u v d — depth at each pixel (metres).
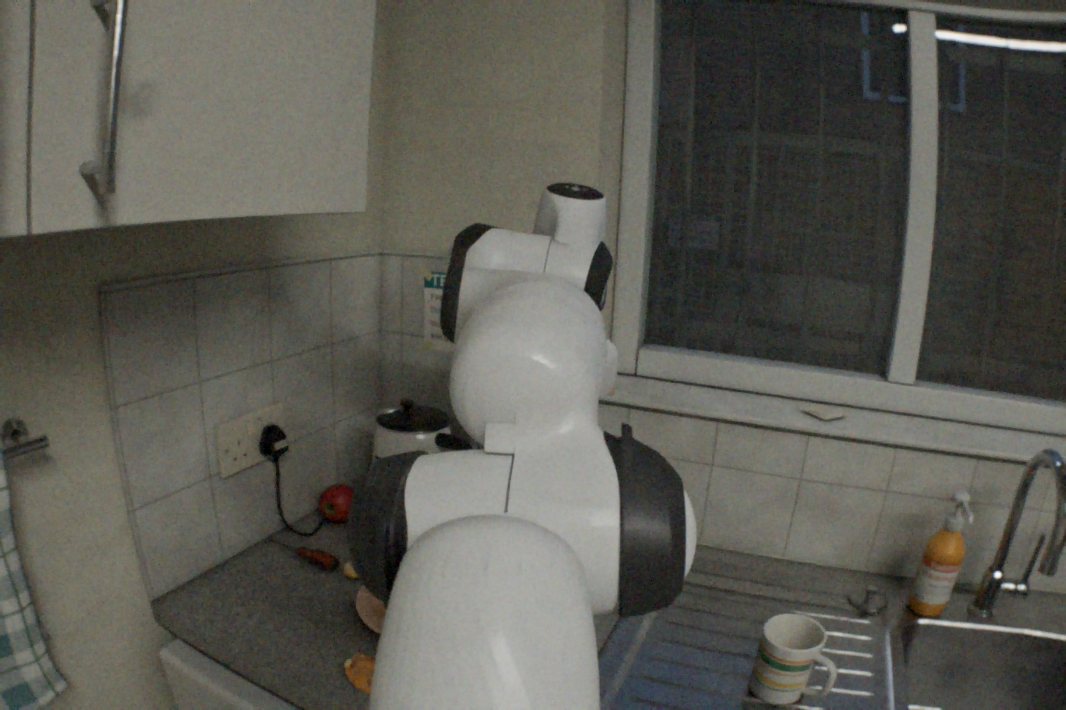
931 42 0.881
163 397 0.812
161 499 0.820
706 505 1.078
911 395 1.024
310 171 0.616
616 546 0.350
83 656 0.687
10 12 0.305
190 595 0.839
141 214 0.443
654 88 1.123
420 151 1.175
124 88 0.401
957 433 0.932
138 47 0.402
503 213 1.134
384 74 1.167
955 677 0.790
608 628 0.856
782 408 1.058
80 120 0.372
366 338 1.239
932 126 0.918
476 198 1.149
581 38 1.013
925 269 0.975
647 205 1.163
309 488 1.131
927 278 0.976
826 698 0.683
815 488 0.995
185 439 0.856
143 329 0.768
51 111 0.348
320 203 0.638
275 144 0.565
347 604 0.877
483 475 0.378
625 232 1.184
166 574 0.830
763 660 0.689
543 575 0.277
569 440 0.393
